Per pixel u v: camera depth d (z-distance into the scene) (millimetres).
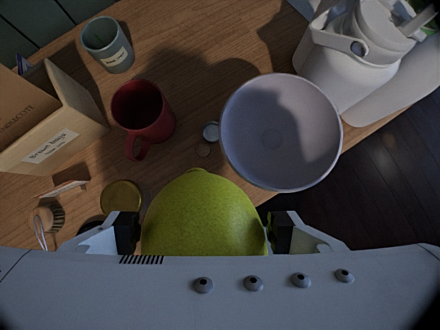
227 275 72
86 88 451
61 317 55
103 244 109
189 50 452
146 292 65
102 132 419
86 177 422
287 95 222
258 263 77
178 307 61
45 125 307
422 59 225
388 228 1207
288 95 222
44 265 73
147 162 420
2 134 302
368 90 240
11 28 388
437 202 1208
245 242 116
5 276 66
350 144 406
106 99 445
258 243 123
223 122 205
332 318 56
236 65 441
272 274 72
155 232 122
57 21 438
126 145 341
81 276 70
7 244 409
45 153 362
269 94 224
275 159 228
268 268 75
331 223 1232
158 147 424
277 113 233
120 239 116
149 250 122
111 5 477
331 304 61
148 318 57
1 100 258
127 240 116
